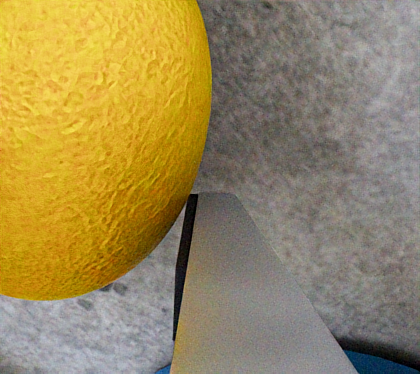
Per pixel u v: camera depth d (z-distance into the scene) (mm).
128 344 233
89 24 125
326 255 194
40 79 124
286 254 198
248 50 170
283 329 110
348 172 180
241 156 186
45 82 124
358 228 187
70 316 233
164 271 213
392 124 170
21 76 124
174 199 147
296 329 110
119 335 232
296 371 100
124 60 126
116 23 126
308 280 200
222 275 127
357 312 202
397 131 170
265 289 122
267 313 115
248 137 182
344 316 204
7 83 124
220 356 103
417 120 167
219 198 160
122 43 126
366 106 169
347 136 175
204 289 122
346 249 192
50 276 144
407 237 185
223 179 191
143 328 227
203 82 141
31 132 126
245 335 109
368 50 162
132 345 233
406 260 188
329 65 167
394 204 181
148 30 129
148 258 212
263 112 177
